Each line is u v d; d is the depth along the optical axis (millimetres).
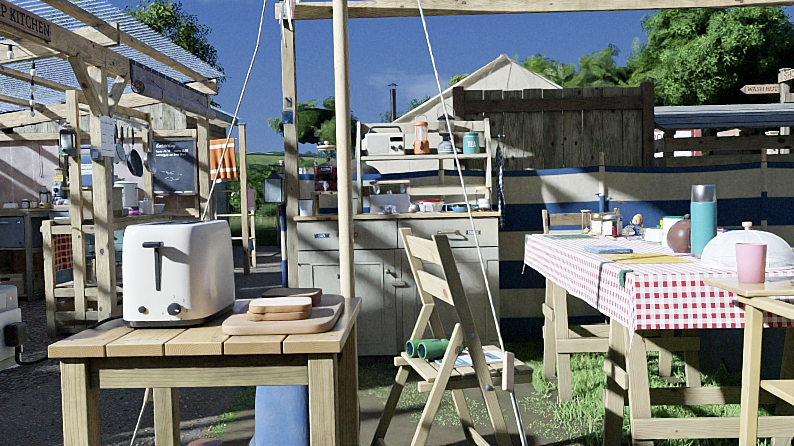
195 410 3189
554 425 2873
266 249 12607
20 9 3744
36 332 5166
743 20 27293
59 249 5218
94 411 1194
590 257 2389
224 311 1395
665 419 2083
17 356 1255
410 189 4290
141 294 1267
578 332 3528
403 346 3871
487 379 1981
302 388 2085
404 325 3863
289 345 1146
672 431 2082
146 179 6263
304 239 3853
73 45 4370
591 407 3048
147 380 1178
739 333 3497
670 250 2579
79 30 4793
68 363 1168
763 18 27113
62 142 4801
